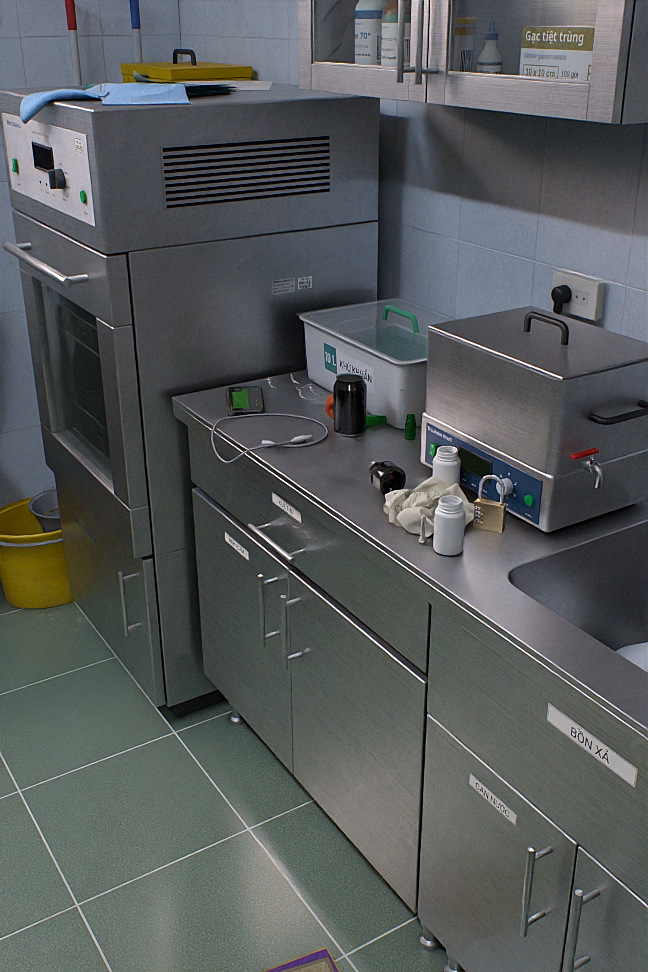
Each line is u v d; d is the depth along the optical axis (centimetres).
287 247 229.7
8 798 238.5
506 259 217.7
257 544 210.8
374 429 206.5
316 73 205.9
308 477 185.4
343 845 224.6
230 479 214.9
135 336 218.0
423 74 177.9
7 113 242.2
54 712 267.6
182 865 219.6
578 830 140.8
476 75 167.3
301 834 227.7
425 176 234.5
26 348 332.3
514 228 213.4
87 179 205.9
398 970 195.5
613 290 194.2
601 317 198.1
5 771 247.0
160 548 240.7
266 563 209.1
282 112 217.2
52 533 302.5
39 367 270.2
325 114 222.8
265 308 232.4
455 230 229.8
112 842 225.8
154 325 219.1
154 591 244.6
